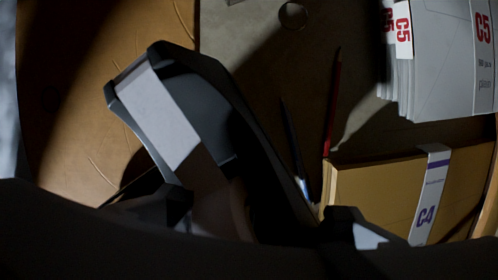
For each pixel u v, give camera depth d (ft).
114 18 0.769
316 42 0.851
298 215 0.344
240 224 0.307
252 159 0.374
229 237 0.291
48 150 0.855
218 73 0.388
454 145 0.945
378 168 0.877
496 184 0.335
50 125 0.833
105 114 0.847
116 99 0.319
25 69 0.763
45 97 0.803
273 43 0.842
